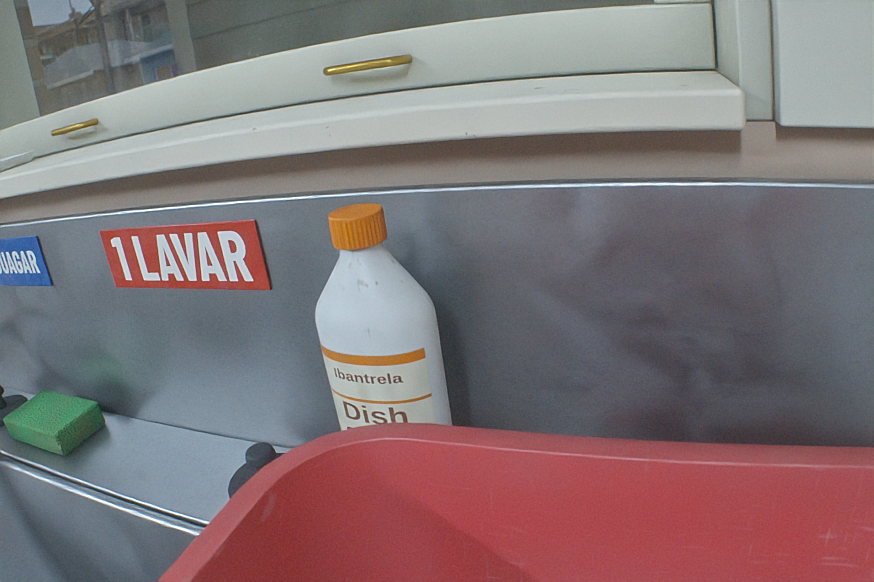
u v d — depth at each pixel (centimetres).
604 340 37.4
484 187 36.0
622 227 34.1
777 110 29.2
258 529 23.2
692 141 32.5
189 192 46.3
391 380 34.9
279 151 37.9
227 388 51.2
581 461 23.7
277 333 46.4
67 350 58.8
